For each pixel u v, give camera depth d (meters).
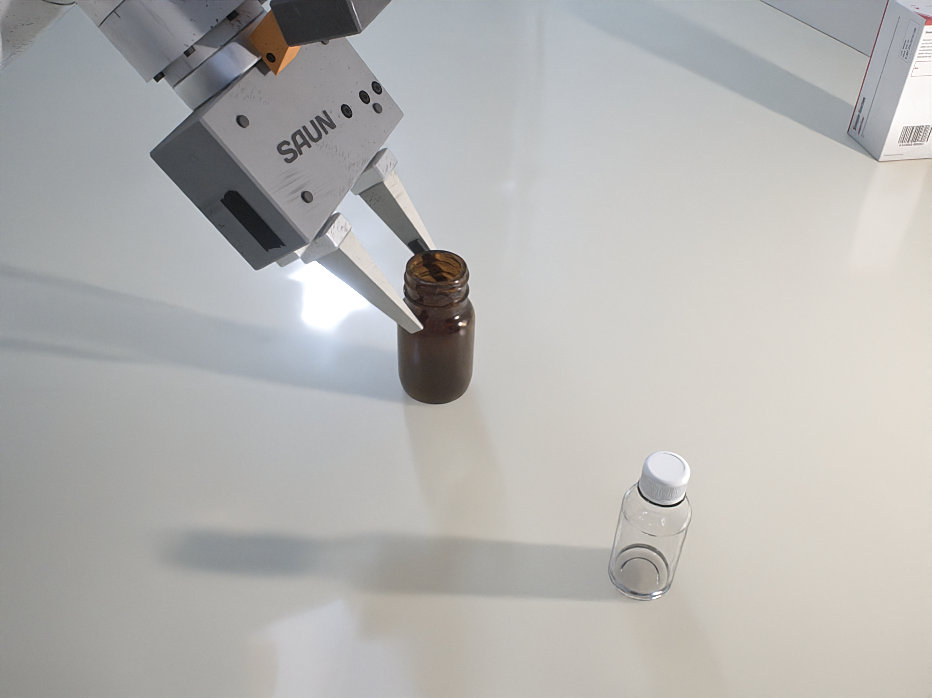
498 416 0.554
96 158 0.791
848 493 0.513
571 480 0.516
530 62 0.980
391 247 0.694
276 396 0.562
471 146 0.825
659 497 0.410
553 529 0.488
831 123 0.887
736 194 0.772
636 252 0.698
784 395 0.576
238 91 0.428
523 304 0.643
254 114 0.432
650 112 0.892
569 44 1.023
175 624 0.436
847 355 0.609
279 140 0.440
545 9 1.111
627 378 0.585
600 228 0.723
